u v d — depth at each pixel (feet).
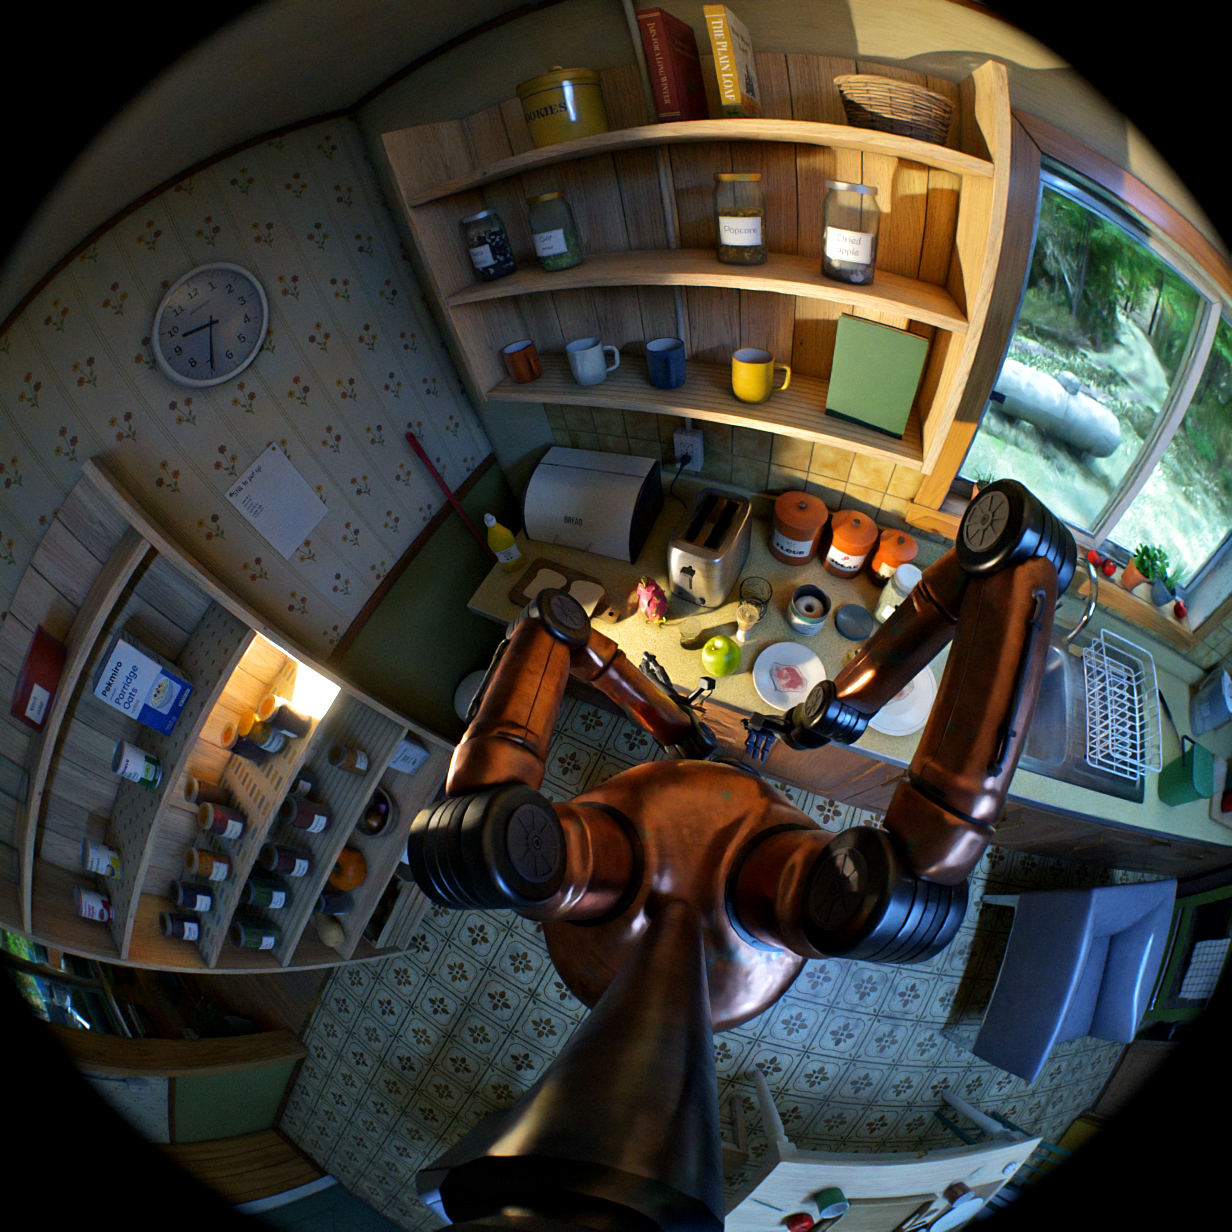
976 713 0.749
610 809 1.539
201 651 2.160
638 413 3.733
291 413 2.670
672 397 2.662
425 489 4.381
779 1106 2.725
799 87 0.917
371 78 0.984
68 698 0.926
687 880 1.338
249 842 2.308
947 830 0.684
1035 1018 1.406
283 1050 2.963
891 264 1.658
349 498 3.529
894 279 1.608
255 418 2.387
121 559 1.333
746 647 3.351
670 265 1.919
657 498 4.104
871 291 1.469
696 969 0.545
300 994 4.088
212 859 2.024
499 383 3.267
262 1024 3.549
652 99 1.272
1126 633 2.269
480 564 5.663
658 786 1.560
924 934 0.652
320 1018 3.854
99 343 0.893
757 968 1.121
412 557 4.476
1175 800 1.262
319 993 4.138
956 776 0.727
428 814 1.074
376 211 2.346
